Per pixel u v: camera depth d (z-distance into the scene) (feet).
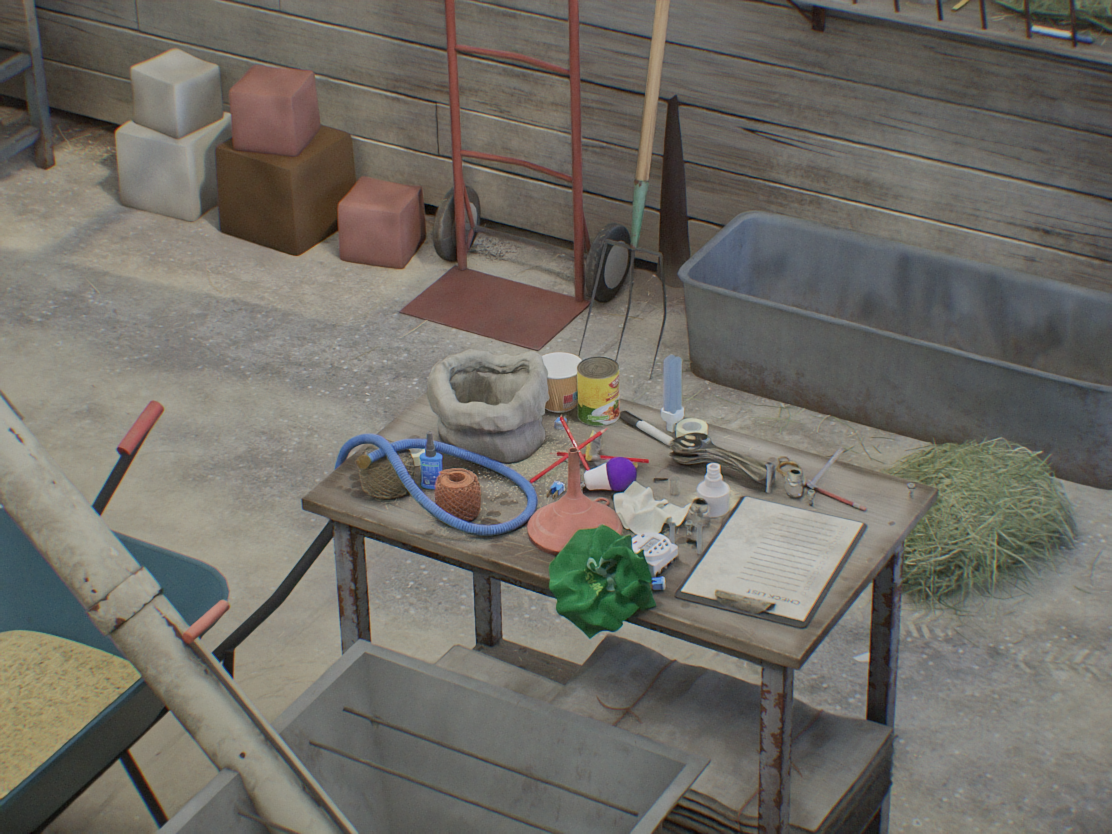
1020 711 17.636
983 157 20.507
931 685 17.888
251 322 22.208
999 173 20.512
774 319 20.422
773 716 14.262
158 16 24.200
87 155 24.908
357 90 23.404
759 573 14.467
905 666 18.069
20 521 14.117
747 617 14.156
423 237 23.250
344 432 20.726
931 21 19.237
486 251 23.167
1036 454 19.919
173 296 22.610
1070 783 17.011
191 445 20.616
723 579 14.427
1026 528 18.735
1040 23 19.120
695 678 16.126
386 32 22.933
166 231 23.606
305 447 20.556
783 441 20.482
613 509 15.046
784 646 13.935
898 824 16.710
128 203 23.968
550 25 22.013
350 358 21.677
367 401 21.108
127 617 14.083
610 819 14.394
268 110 22.729
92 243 23.445
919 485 15.187
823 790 15.236
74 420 20.962
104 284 22.813
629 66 21.799
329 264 23.029
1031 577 18.909
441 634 18.484
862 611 18.607
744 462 15.213
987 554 18.352
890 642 15.528
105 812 16.995
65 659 16.150
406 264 22.957
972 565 18.612
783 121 21.284
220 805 14.040
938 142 20.648
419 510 15.079
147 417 17.607
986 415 19.932
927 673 18.000
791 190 21.555
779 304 20.270
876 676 15.700
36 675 15.996
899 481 15.226
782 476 15.295
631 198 22.419
